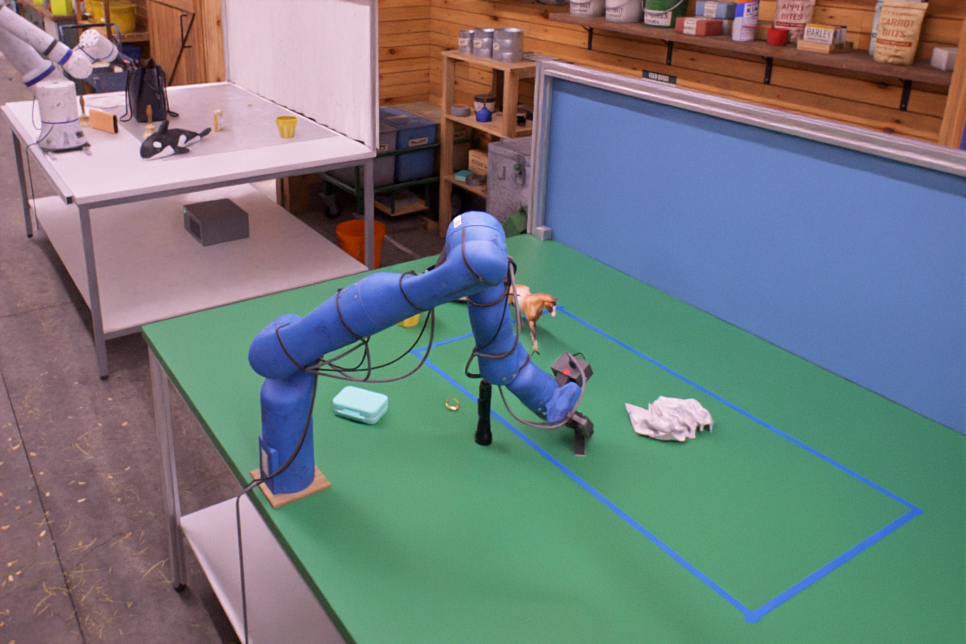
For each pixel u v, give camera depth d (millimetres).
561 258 2582
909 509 1502
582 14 4000
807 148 1914
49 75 3825
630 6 3774
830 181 1879
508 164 3992
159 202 4873
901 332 1797
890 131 3052
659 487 1553
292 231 4452
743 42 3237
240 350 2021
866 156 1799
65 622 2268
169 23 6649
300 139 4003
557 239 2716
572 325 2162
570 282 2414
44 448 2999
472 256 1219
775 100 3427
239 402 1807
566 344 2066
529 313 2020
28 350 3664
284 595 2081
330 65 4126
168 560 2489
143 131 4117
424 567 1357
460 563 1366
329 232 5050
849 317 1893
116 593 2366
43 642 2206
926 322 1748
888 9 2786
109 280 3840
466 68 5226
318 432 1706
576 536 1428
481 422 1661
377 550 1392
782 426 1743
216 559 2194
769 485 1561
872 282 1834
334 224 5180
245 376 1909
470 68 5190
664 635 1234
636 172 2374
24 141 3988
